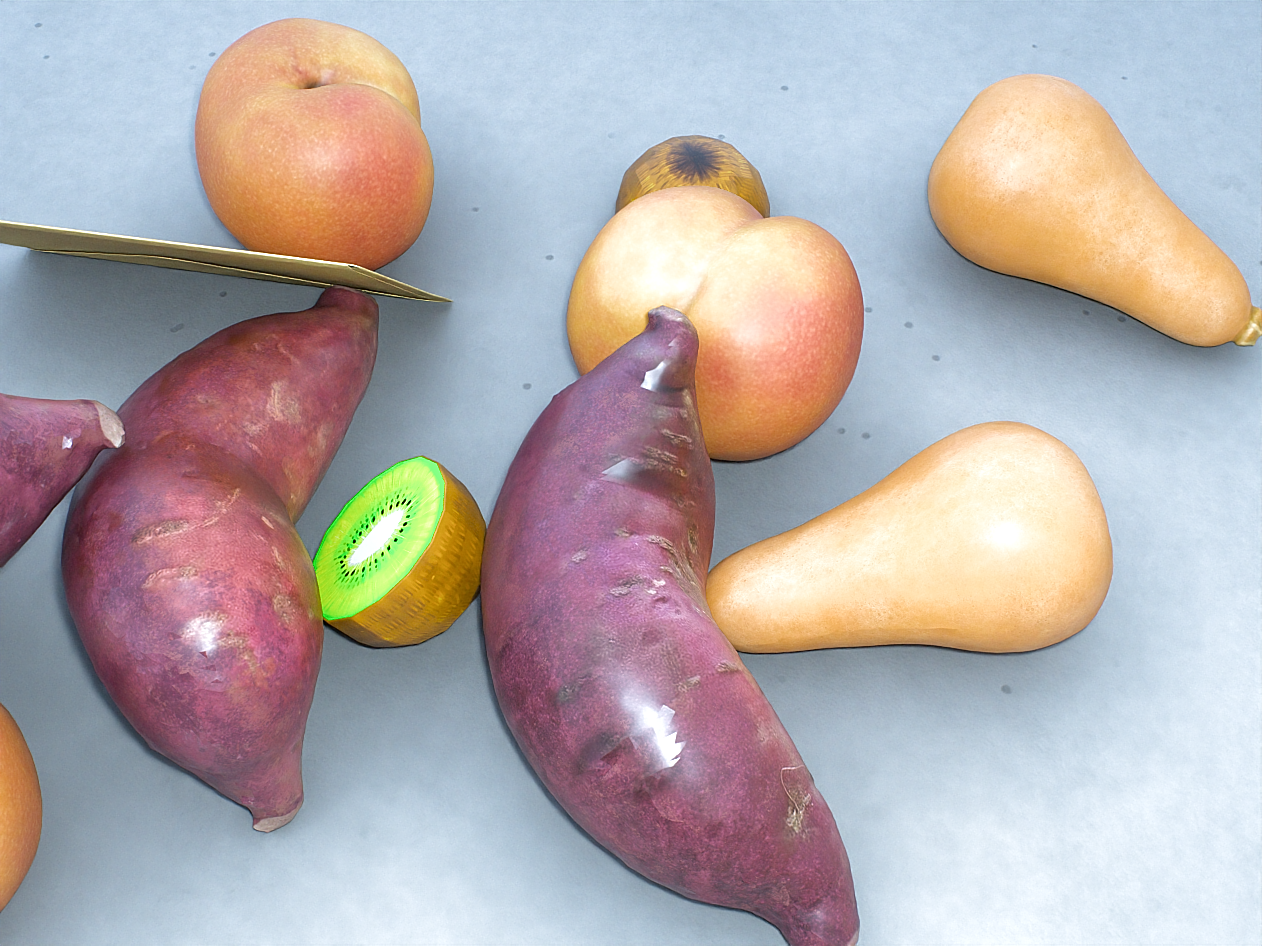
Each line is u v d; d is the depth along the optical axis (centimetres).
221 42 62.9
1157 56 62.1
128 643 38.4
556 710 38.9
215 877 42.2
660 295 45.3
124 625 38.5
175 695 38.2
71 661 46.2
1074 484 41.8
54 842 42.8
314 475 46.2
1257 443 50.7
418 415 51.5
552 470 42.0
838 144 59.1
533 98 60.7
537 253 55.8
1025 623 41.9
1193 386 52.1
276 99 49.5
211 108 50.9
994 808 43.3
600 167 58.4
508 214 57.0
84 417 40.7
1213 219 56.7
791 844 38.7
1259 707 45.0
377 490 46.2
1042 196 50.2
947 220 52.3
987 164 50.4
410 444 50.8
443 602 43.4
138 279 55.2
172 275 55.3
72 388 52.3
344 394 47.2
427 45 62.6
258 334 46.2
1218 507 49.2
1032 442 42.5
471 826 43.1
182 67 62.0
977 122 51.1
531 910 41.6
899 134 59.4
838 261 45.7
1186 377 52.3
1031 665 45.9
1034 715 45.0
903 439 50.8
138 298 54.7
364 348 48.4
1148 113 60.1
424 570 42.6
